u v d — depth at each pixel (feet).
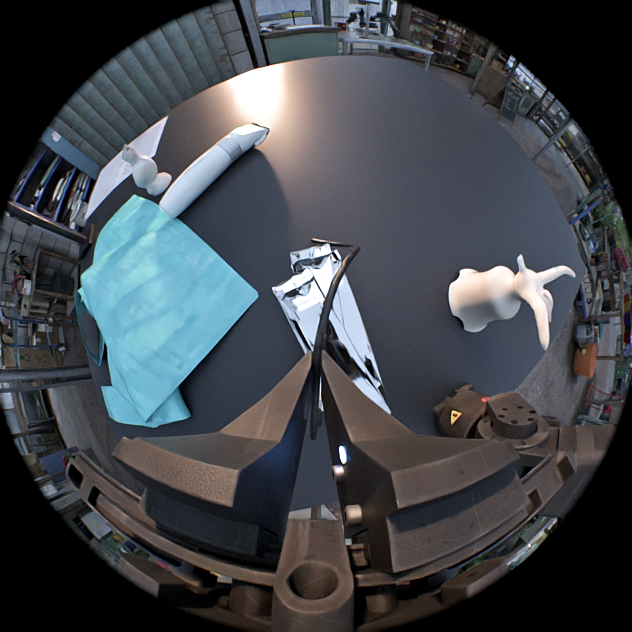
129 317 0.507
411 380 0.595
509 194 0.625
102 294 0.458
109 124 1.111
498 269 0.420
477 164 0.649
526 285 0.310
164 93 1.394
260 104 0.757
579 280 0.537
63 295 2.504
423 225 0.636
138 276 0.536
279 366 0.624
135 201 0.693
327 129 0.701
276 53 1.575
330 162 0.680
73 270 3.217
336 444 0.190
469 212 0.630
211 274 0.637
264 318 0.640
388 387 0.599
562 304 0.551
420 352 0.601
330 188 0.667
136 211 0.656
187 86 1.546
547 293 0.265
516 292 0.348
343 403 0.184
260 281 0.651
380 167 0.667
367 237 0.643
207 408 0.625
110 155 1.771
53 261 2.274
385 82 0.746
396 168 0.663
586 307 2.237
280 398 0.193
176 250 0.620
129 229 0.645
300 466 0.589
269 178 0.687
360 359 0.544
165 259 0.597
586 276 2.295
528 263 0.592
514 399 0.314
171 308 0.579
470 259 0.615
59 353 3.807
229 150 0.612
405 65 0.798
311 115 0.719
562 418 2.563
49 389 3.980
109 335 0.468
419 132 0.680
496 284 0.412
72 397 3.715
